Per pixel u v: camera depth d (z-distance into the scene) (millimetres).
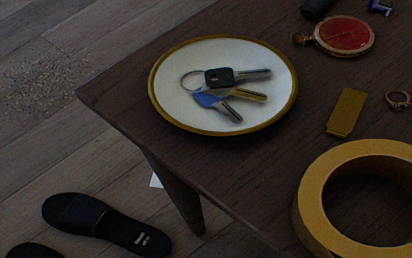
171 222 1142
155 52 457
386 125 419
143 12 1407
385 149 358
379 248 328
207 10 477
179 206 838
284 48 455
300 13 472
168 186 706
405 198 391
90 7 1422
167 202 1163
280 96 417
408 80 437
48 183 1190
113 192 1177
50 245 1124
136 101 435
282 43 458
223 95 418
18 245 1097
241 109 422
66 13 1416
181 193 724
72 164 1210
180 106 422
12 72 1333
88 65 1334
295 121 423
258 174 403
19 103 1288
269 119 397
